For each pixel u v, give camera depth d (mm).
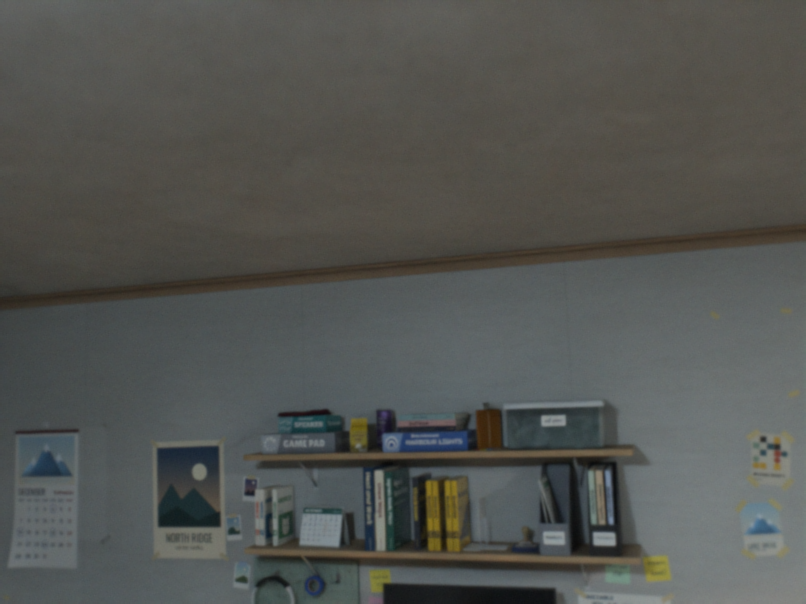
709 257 2413
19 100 1176
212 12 934
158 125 1302
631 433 2431
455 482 2413
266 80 1136
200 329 2932
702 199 1956
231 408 2860
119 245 2249
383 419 2587
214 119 1284
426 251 2518
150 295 3000
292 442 2567
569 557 2253
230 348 2886
